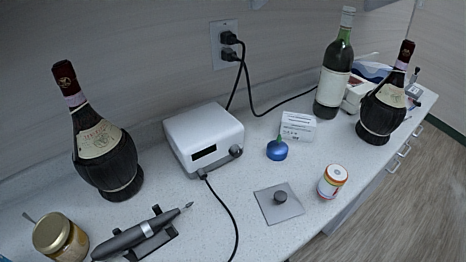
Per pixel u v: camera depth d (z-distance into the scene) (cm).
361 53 83.6
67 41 26.4
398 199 119.5
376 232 103.3
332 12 58.5
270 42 52.0
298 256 96.4
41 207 30.7
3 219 26.4
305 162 42.8
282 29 51.7
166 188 37.2
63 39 25.8
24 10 19.3
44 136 31.2
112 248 23.2
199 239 29.9
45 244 19.6
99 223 30.4
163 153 44.3
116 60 33.4
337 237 103.3
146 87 39.9
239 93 53.6
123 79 36.2
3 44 19.3
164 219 28.6
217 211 33.9
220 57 45.5
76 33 26.7
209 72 46.9
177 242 29.3
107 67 33.1
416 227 102.0
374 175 39.8
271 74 58.8
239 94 53.7
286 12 49.1
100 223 30.4
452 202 111.6
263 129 51.3
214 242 29.7
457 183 124.2
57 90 29.2
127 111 40.1
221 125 38.7
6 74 21.7
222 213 33.7
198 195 36.3
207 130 37.5
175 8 34.4
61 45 26.1
